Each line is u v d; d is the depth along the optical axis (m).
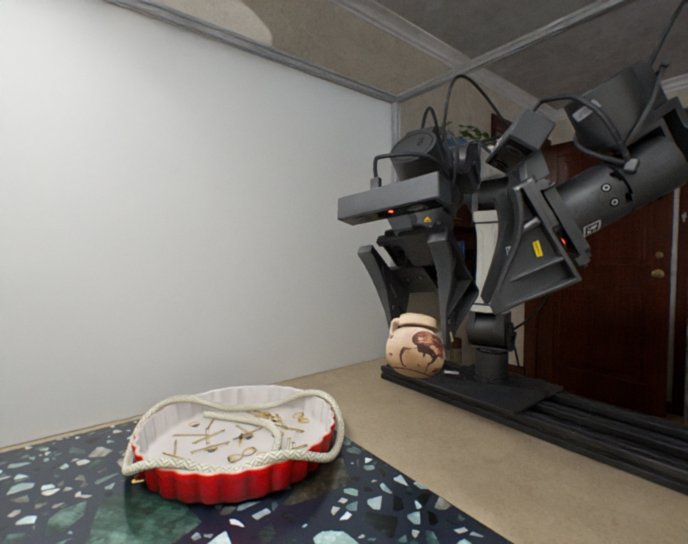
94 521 0.408
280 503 0.438
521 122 0.314
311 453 0.462
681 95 2.568
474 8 1.839
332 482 0.478
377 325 1.050
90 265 0.627
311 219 0.900
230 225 0.776
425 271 0.434
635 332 2.679
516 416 0.624
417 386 0.798
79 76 0.610
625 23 1.955
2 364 0.563
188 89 0.715
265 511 0.424
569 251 0.365
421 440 0.591
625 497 0.454
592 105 0.322
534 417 0.607
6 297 0.563
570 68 2.429
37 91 0.578
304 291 0.895
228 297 0.778
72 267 0.612
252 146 0.800
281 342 0.860
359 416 0.678
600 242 2.839
